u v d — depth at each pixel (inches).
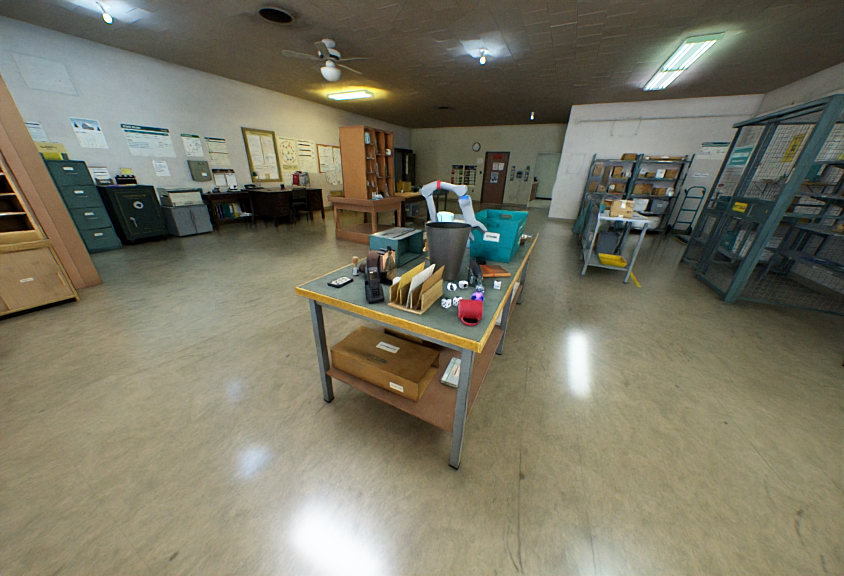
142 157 195.13
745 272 121.96
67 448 54.84
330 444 57.31
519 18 126.12
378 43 156.42
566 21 127.36
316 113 314.76
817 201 156.73
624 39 142.51
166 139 204.46
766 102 221.04
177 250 177.09
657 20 124.11
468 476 52.18
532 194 518.49
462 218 118.66
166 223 196.16
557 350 89.96
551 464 54.80
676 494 50.34
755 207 123.46
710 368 83.83
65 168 150.47
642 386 75.81
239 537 42.66
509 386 74.28
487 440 59.24
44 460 52.54
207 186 234.10
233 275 140.97
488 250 73.59
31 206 105.48
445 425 51.54
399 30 140.77
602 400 70.69
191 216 209.21
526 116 350.38
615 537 44.10
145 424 60.32
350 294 52.25
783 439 61.68
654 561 41.50
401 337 71.21
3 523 43.39
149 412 63.21
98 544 41.38
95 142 174.59
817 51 148.78
